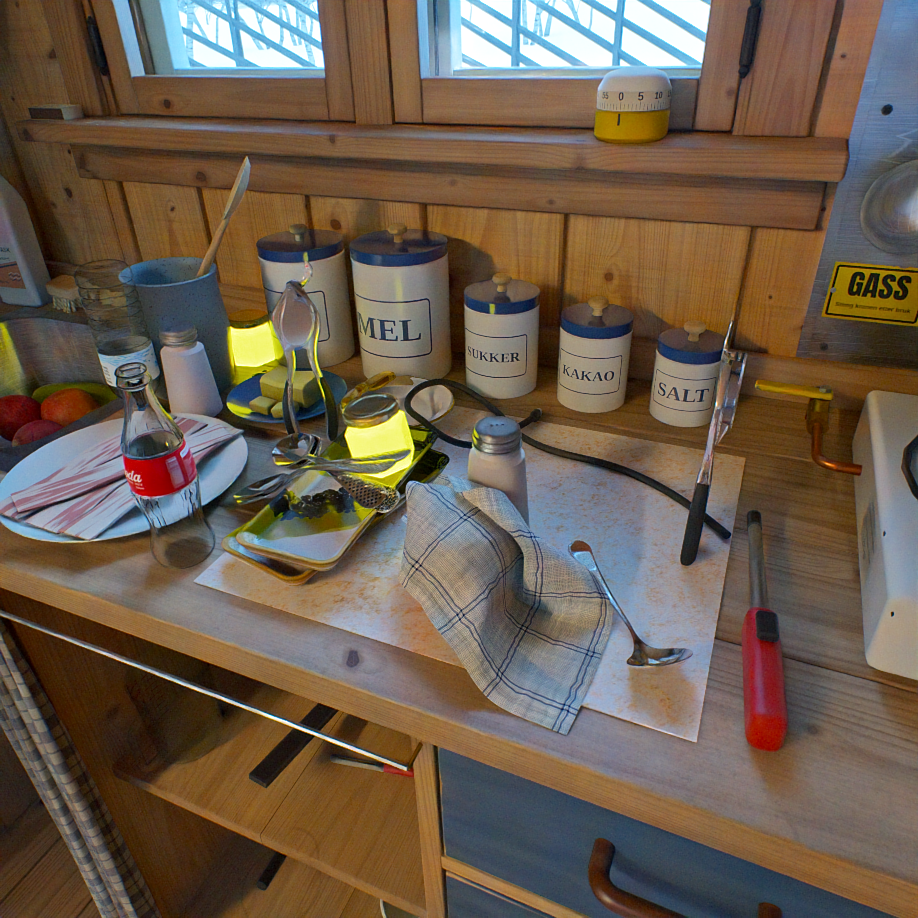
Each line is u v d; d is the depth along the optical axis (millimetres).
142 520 641
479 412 815
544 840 542
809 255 751
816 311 769
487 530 510
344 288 911
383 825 830
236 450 729
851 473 624
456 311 953
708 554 593
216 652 537
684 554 571
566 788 447
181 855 1079
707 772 426
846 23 647
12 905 1221
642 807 426
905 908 380
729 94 710
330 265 876
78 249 1180
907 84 647
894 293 731
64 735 791
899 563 464
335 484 655
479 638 477
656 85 672
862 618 529
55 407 1024
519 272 889
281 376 837
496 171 824
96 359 1117
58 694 809
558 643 512
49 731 757
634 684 481
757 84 683
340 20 827
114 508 638
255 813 848
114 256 1155
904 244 665
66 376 1169
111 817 886
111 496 656
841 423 774
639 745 443
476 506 527
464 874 619
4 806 1322
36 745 786
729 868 471
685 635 517
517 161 739
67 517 634
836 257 737
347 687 490
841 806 407
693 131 749
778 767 428
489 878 606
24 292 1148
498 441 552
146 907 983
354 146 803
